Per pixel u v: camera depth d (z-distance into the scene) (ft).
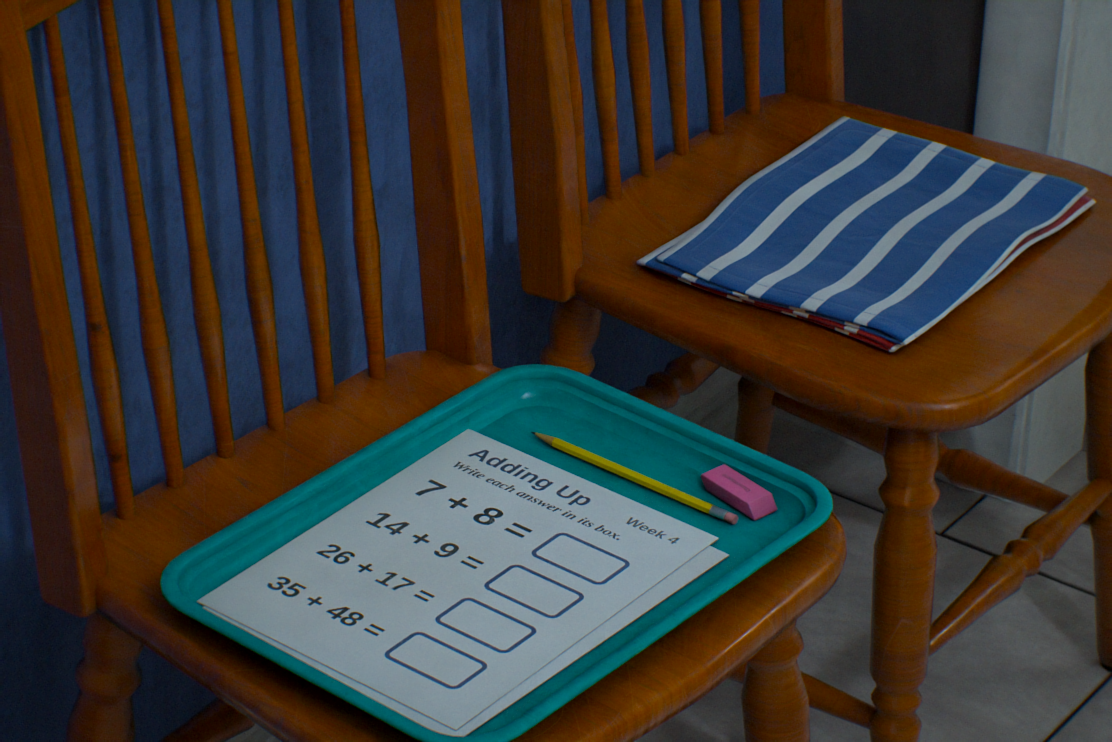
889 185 8.693
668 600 7.032
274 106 7.929
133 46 7.414
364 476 7.362
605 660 6.730
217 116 7.755
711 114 8.956
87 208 6.930
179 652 6.877
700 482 7.441
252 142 7.903
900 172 8.755
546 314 9.322
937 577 9.818
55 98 6.803
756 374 7.987
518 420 7.649
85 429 6.901
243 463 7.473
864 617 9.627
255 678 6.758
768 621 7.010
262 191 8.002
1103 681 9.395
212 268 7.935
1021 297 8.267
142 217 7.082
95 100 7.365
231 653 6.832
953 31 9.623
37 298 6.727
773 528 7.286
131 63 7.428
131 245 7.119
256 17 7.756
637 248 8.431
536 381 7.730
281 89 7.930
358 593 7.006
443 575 7.074
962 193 8.662
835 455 10.395
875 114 9.117
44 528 7.024
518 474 7.432
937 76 9.722
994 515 10.120
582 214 8.495
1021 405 9.998
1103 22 9.495
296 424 7.620
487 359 7.907
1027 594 9.755
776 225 8.469
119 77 6.939
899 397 7.808
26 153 6.602
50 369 6.795
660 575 7.098
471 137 7.664
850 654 9.465
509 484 7.394
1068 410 10.262
